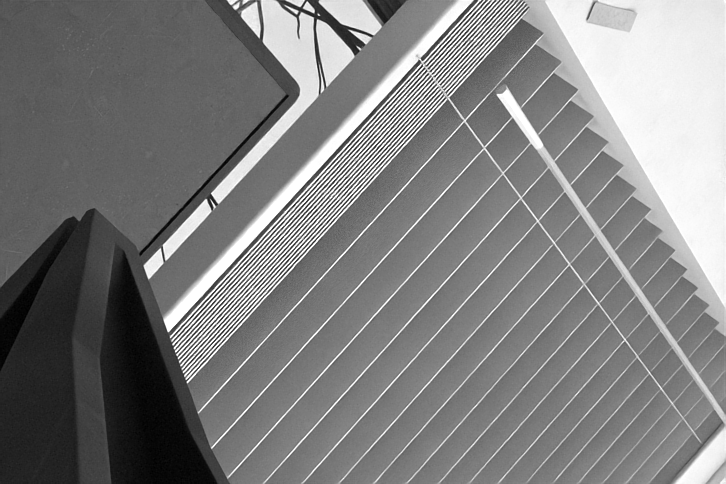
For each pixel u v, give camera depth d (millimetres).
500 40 1157
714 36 1296
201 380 1162
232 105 709
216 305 1105
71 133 659
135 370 179
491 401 1427
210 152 715
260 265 1116
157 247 722
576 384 1493
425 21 1109
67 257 177
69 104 651
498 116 1217
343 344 1226
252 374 1196
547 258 1378
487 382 1392
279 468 1291
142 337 181
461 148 1216
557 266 1371
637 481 1684
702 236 1448
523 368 1430
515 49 1188
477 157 1256
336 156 1106
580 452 1591
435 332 1293
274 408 1223
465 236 1276
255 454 1258
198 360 1121
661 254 1475
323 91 1127
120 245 190
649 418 1624
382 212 1217
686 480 1714
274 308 1166
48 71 636
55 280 172
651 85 1274
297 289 1166
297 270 1173
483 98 1180
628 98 1262
